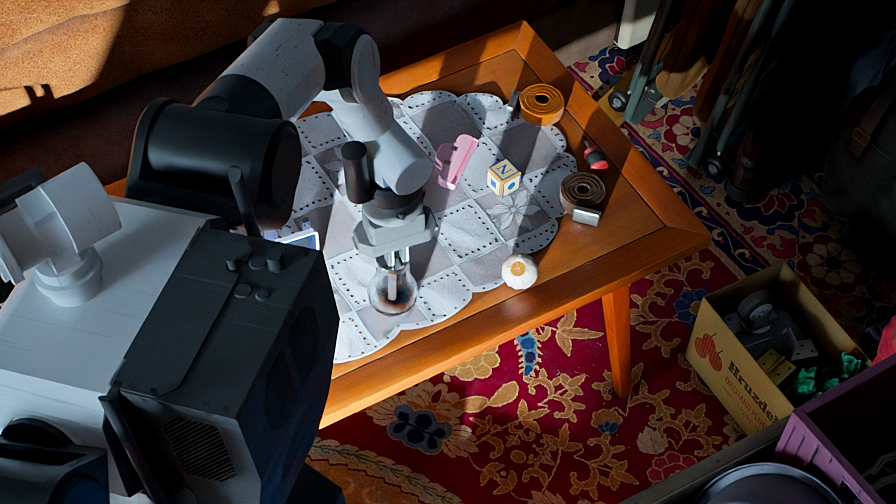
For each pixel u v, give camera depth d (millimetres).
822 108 3136
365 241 2008
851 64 3209
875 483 1827
